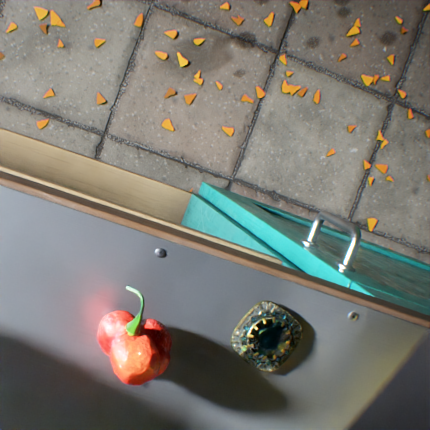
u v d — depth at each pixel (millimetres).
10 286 544
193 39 1341
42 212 537
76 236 543
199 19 1336
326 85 1386
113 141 1358
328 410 593
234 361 575
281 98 1381
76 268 547
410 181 1442
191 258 556
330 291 576
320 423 594
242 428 587
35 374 558
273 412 587
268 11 1348
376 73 1393
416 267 1282
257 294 568
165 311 561
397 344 590
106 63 1331
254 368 578
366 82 1393
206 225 1169
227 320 568
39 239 540
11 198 532
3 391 558
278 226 1019
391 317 585
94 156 1359
